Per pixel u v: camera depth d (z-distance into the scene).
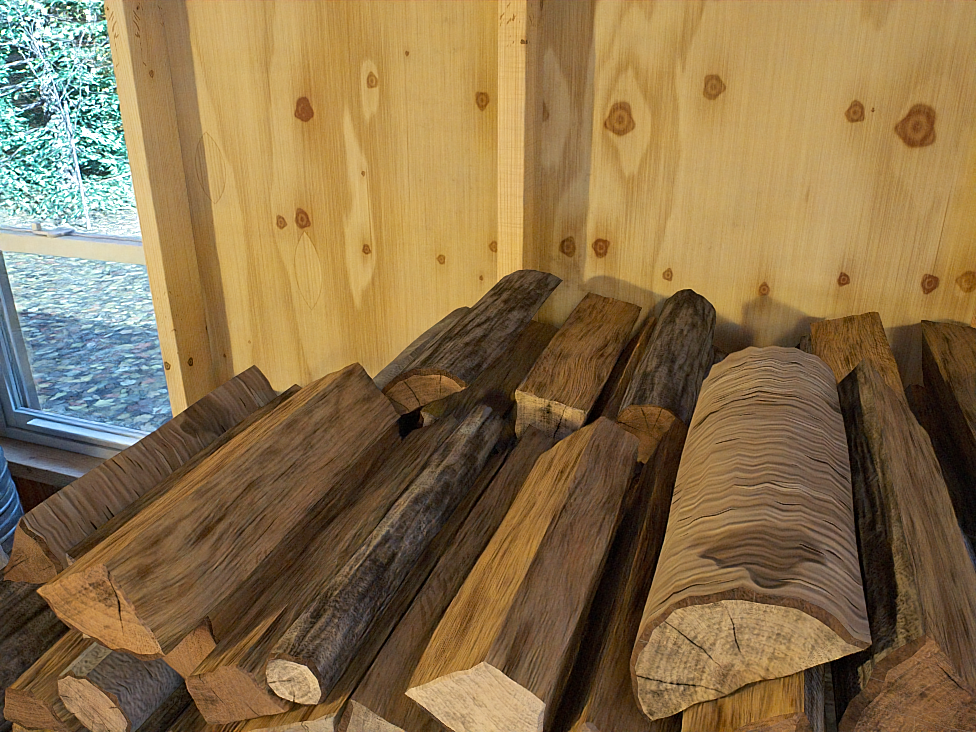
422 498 0.605
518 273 1.068
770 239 1.057
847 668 0.383
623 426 0.729
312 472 0.643
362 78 1.160
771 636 0.359
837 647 0.346
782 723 0.344
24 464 1.634
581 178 1.110
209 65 1.234
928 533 0.431
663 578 0.405
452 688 0.413
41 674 0.574
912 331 1.041
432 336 1.018
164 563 0.502
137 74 1.193
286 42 1.177
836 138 0.984
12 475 1.794
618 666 0.421
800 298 1.073
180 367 1.382
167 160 1.282
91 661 0.554
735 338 1.125
